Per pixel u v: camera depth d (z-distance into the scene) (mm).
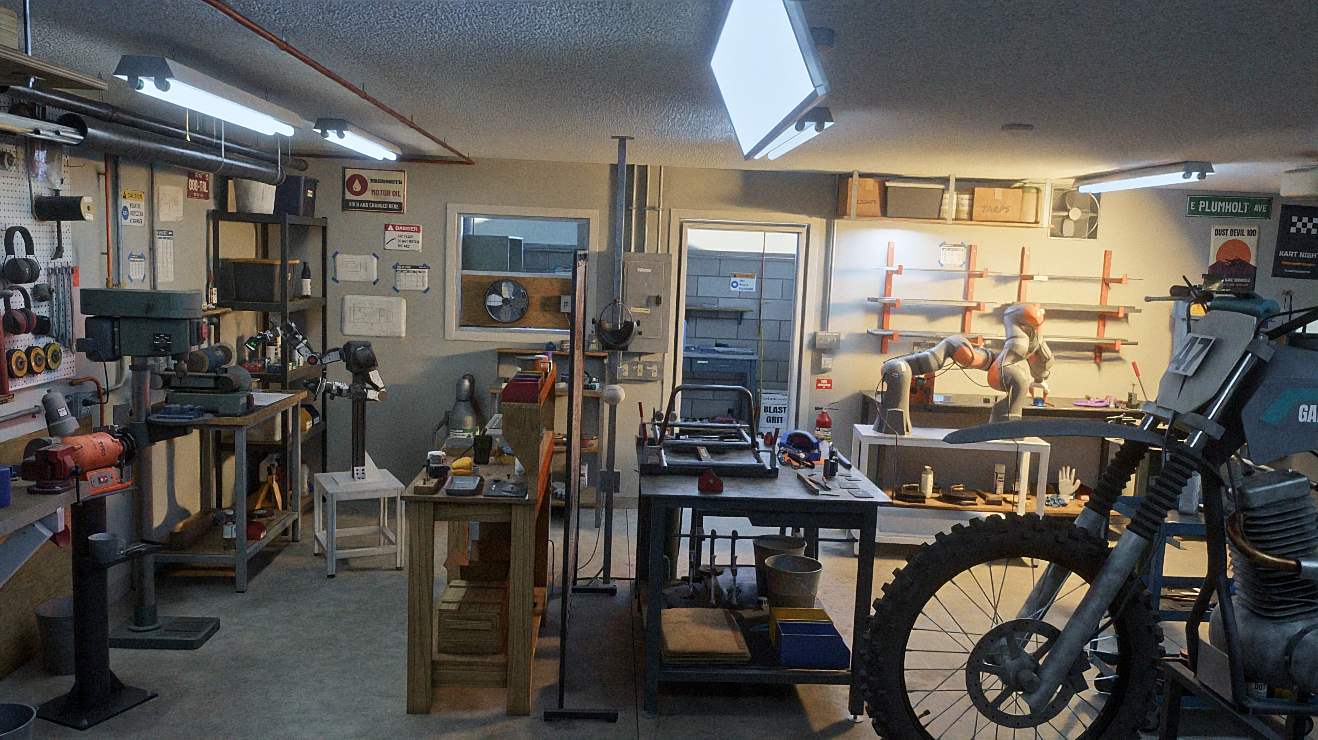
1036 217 6568
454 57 3108
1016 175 6379
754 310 9592
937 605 5303
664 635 4051
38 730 3610
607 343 4940
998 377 6056
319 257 6710
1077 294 6958
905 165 5997
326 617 4782
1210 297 2438
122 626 4456
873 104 3707
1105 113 3693
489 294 7036
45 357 4061
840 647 3961
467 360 6836
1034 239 6898
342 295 6746
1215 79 2975
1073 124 4001
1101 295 6946
